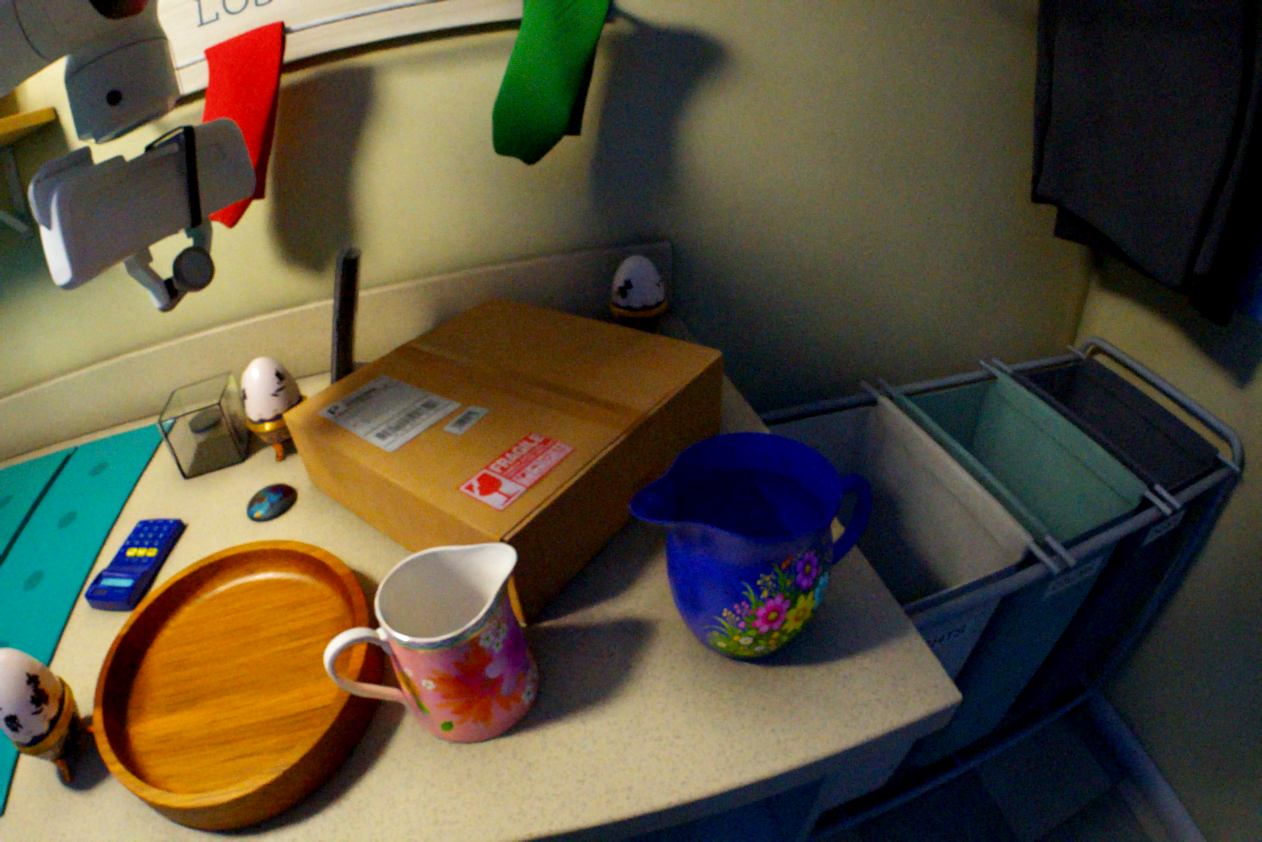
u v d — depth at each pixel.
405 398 0.502
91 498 0.535
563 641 0.397
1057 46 0.599
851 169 0.786
